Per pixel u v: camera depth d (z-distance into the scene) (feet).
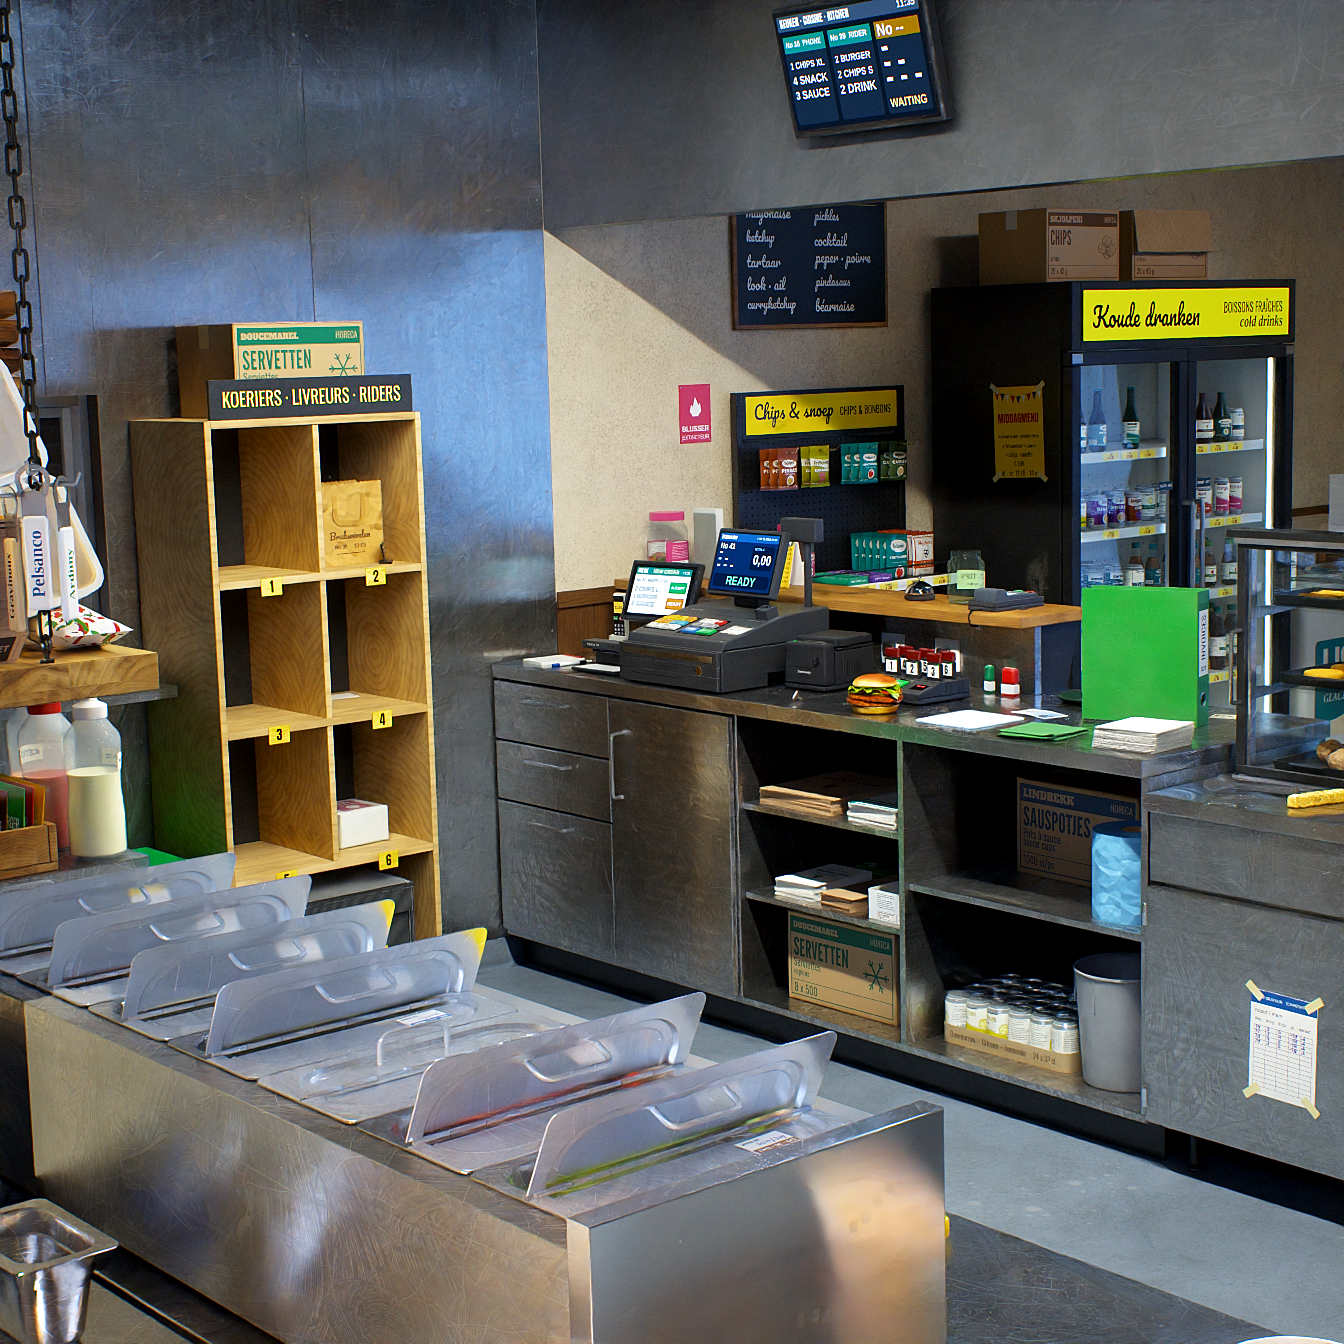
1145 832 16.486
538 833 22.023
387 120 21.002
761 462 23.994
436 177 21.398
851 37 18.329
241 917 8.833
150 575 19.621
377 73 20.889
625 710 20.788
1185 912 16.204
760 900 19.866
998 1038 18.245
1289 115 15.800
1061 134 17.312
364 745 21.157
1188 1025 16.297
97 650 9.071
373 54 20.845
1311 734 17.667
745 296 23.933
